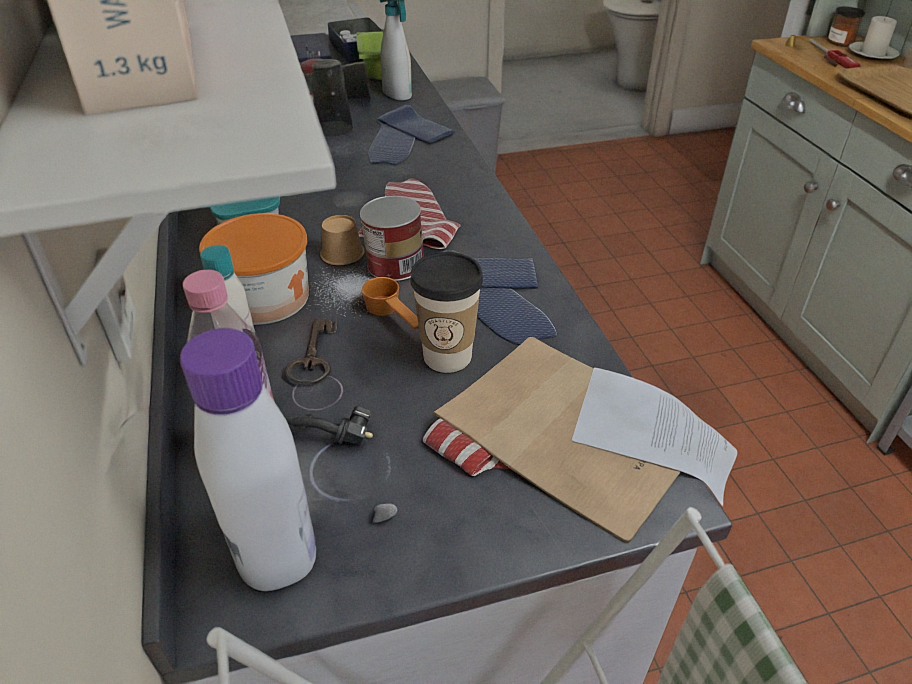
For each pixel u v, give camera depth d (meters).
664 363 2.339
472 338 0.972
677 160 3.420
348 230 1.160
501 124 3.713
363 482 0.850
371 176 1.416
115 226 0.854
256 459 0.627
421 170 1.435
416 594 0.740
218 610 0.725
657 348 2.395
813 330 2.216
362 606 0.730
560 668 0.767
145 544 0.715
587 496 0.829
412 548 0.782
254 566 0.704
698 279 2.691
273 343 1.038
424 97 1.714
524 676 0.908
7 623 0.393
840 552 1.803
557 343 1.039
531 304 1.104
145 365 0.881
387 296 1.119
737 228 2.510
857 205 1.951
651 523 0.807
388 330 1.060
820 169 2.060
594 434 0.895
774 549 1.811
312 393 0.961
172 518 0.795
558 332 1.058
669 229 2.954
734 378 2.286
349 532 0.797
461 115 2.926
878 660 1.588
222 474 0.623
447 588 0.746
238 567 0.729
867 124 1.864
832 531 1.850
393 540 0.790
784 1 3.340
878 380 1.991
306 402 0.948
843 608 1.686
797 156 2.142
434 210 1.310
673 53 3.339
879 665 1.579
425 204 1.325
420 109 1.660
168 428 0.868
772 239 2.338
